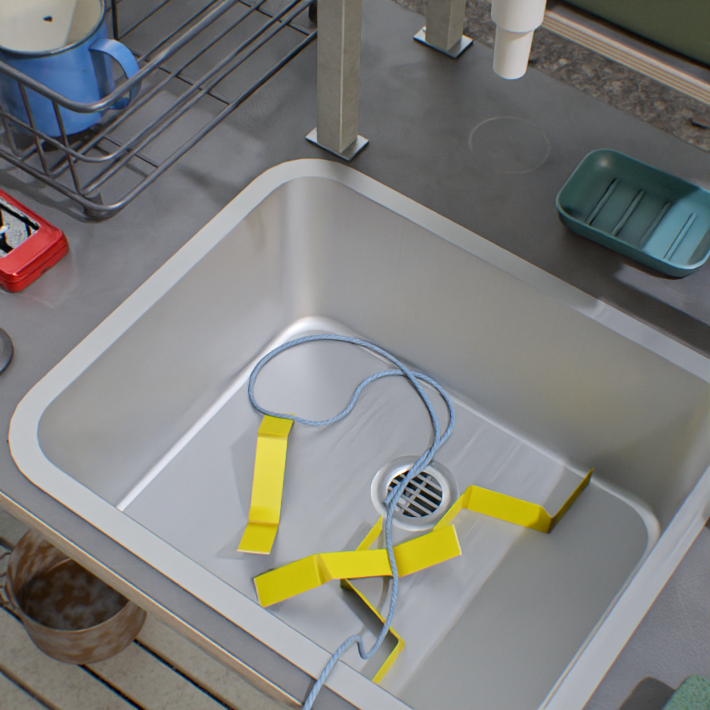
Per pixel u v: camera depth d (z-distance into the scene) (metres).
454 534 0.948
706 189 1.004
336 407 1.056
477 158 1.017
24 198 0.985
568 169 1.013
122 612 1.441
